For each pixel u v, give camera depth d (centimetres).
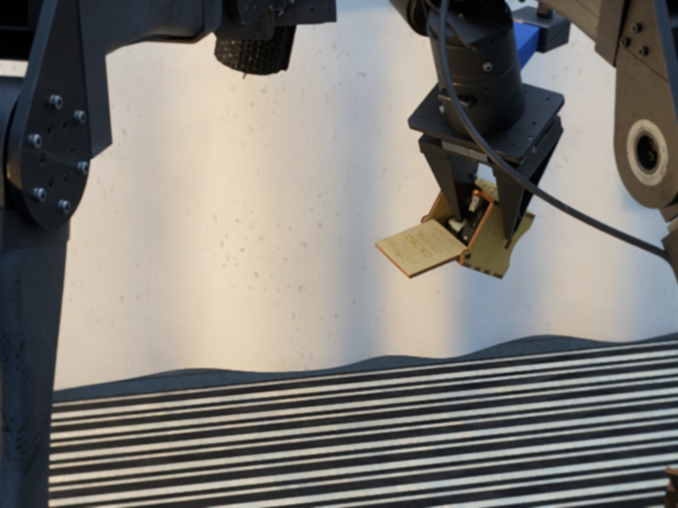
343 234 125.1
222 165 121.8
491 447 115.9
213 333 128.6
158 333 127.9
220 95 119.3
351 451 115.7
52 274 60.9
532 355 131.3
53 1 57.7
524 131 103.6
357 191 124.2
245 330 127.8
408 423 119.8
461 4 98.9
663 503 107.6
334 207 123.8
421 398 123.9
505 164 81.2
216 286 126.6
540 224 130.6
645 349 132.0
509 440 116.9
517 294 132.7
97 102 62.2
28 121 56.4
